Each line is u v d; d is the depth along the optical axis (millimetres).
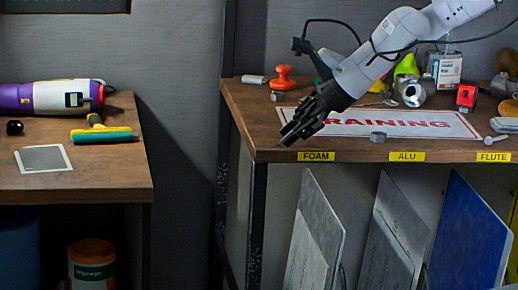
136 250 2382
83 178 2154
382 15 2752
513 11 2805
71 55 2658
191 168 2837
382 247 2773
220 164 2793
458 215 2799
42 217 2792
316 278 2593
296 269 2780
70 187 2108
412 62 2705
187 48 2702
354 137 2348
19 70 2650
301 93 2619
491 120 2478
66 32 2632
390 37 2096
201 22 2681
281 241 2932
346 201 2916
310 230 2694
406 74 2628
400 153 2301
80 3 2593
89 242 2449
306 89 2653
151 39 2677
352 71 2143
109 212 2819
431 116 2521
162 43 2686
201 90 2754
